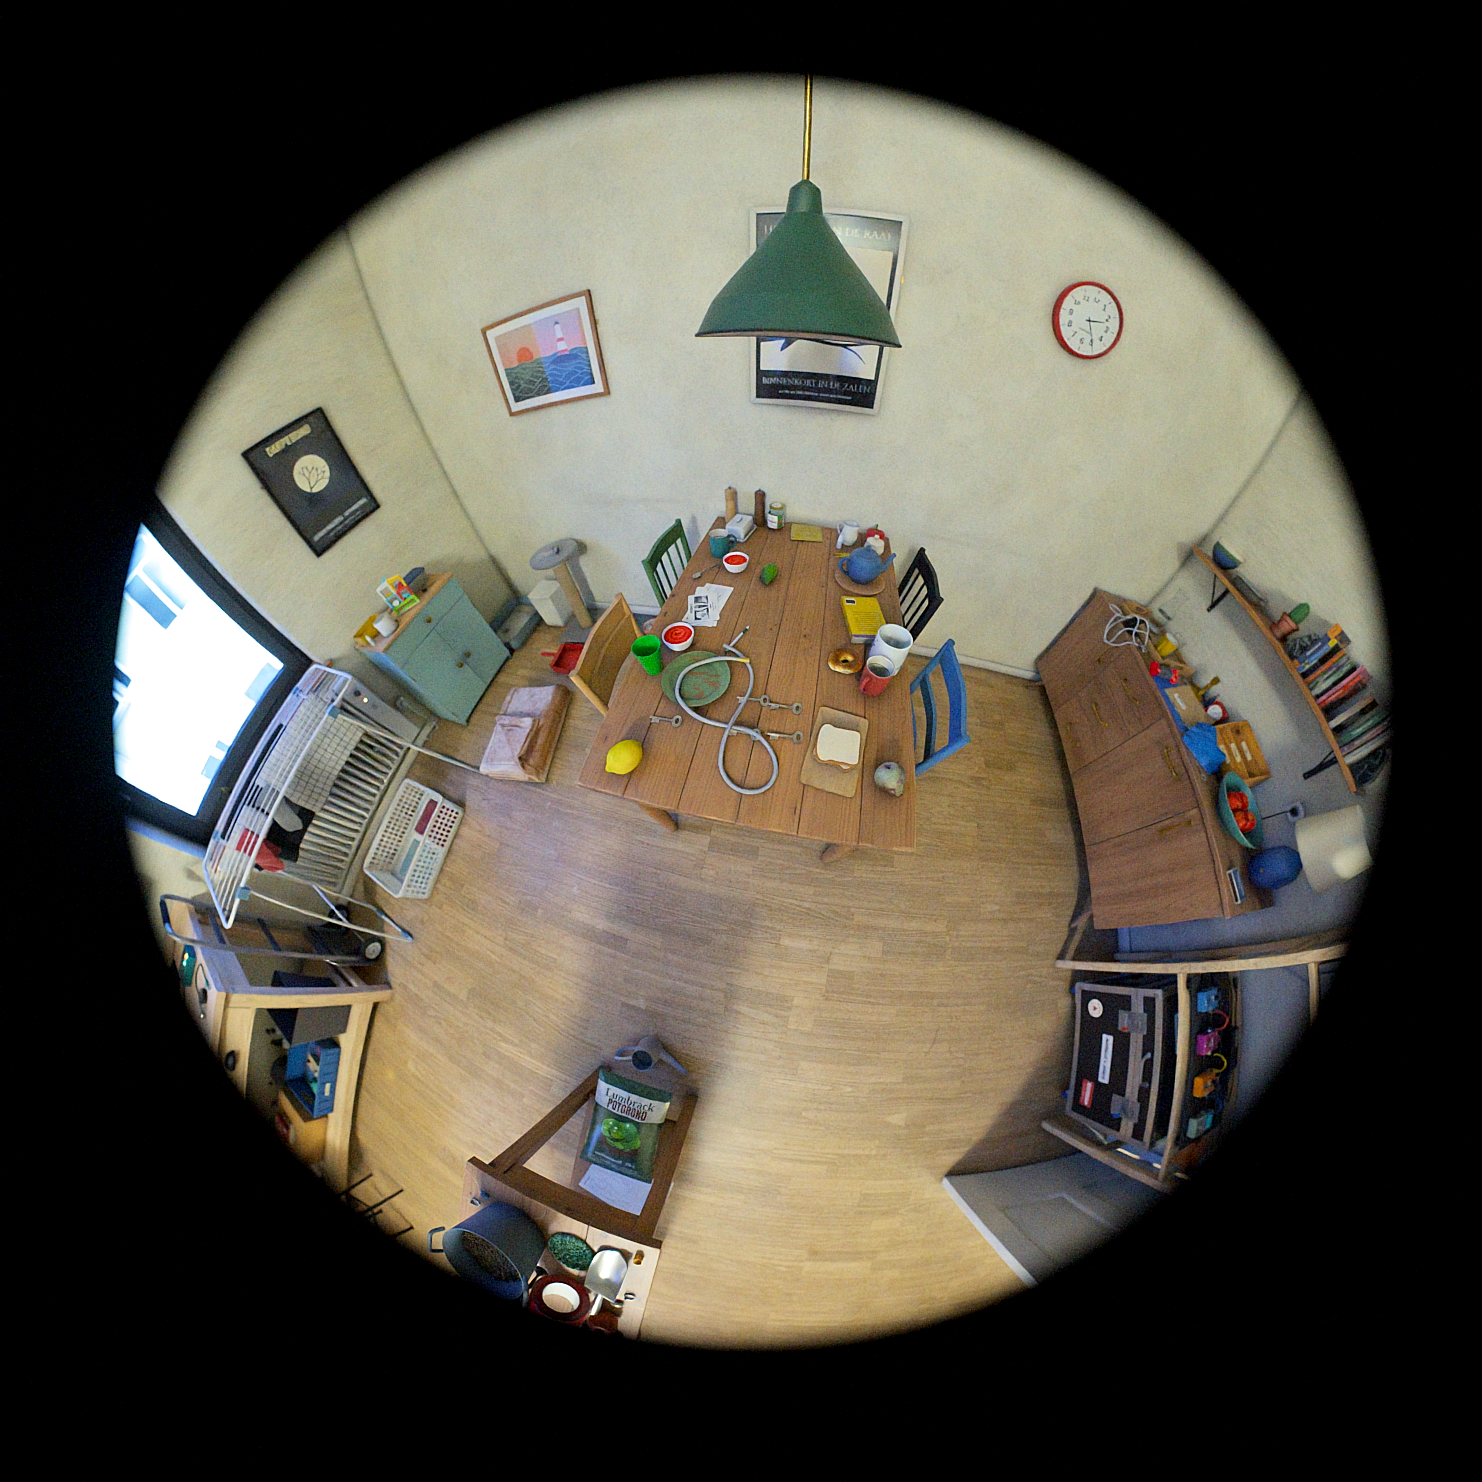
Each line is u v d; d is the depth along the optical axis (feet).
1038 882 4.042
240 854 1.250
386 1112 1.686
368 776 3.932
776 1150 2.322
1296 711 1.324
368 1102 1.662
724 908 4.101
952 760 5.255
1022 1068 2.578
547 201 1.161
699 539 5.394
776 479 4.276
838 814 2.405
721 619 3.533
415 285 1.559
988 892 4.052
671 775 2.575
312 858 2.774
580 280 2.091
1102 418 2.225
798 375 3.006
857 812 2.410
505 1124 2.158
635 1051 2.767
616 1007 3.322
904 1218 1.553
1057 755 5.240
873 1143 2.299
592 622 6.891
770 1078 2.885
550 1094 2.543
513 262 1.730
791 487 4.339
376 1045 2.288
